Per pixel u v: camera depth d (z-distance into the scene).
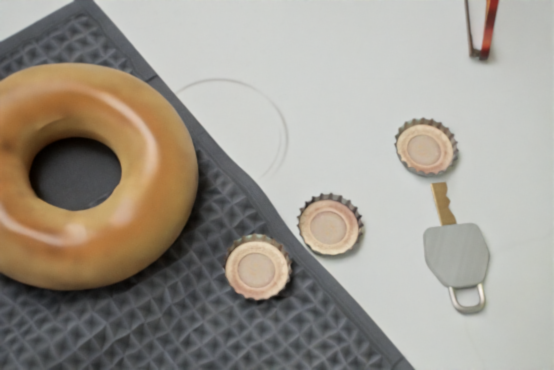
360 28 0.510
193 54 0.492
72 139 0.457
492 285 0.456
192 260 0.438
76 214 0.412
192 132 0.469
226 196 0.452
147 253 0.416
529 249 0.466
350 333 0.435
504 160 0.486
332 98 0.490
